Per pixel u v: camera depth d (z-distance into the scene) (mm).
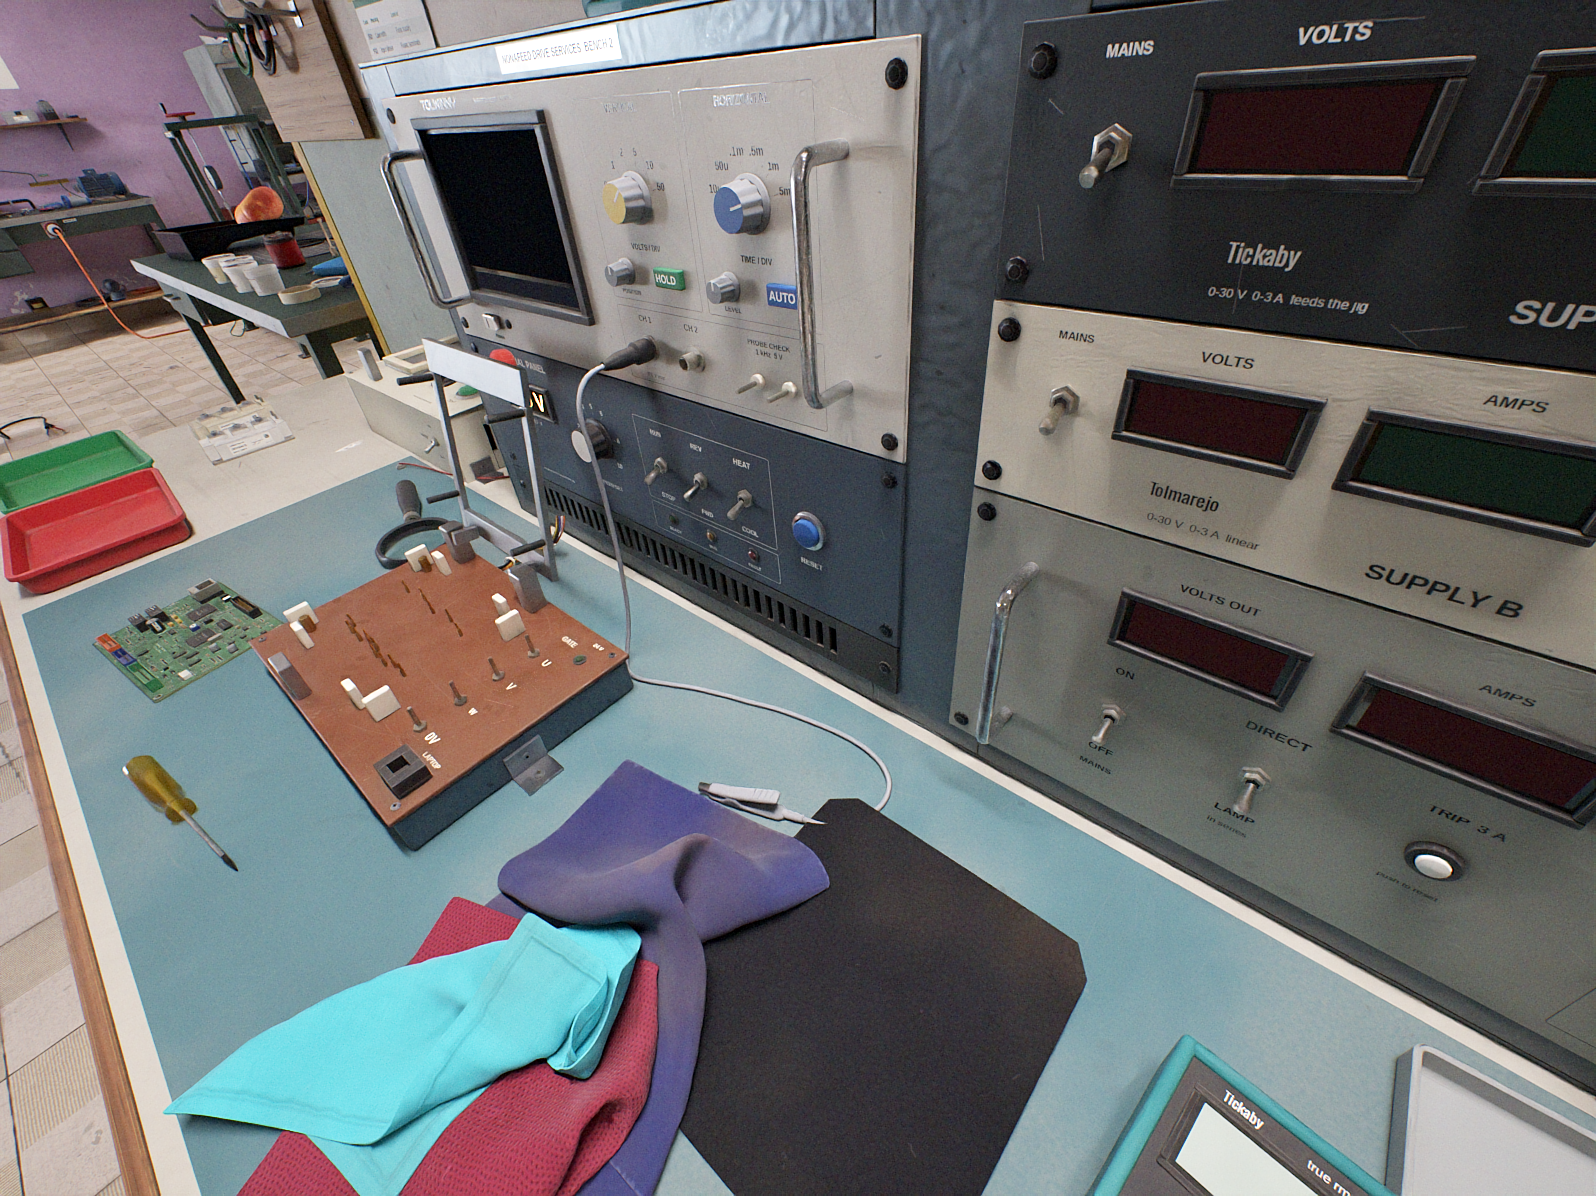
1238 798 311
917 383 332
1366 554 240
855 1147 290
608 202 385
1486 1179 267
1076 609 334
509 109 427
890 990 338
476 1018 322
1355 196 197
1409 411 212
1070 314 266
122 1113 329
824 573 454
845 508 408
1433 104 178
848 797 433
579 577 651
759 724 487
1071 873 381
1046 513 318
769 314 369
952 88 255
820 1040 323
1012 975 338
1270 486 250
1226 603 283
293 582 686
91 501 848
